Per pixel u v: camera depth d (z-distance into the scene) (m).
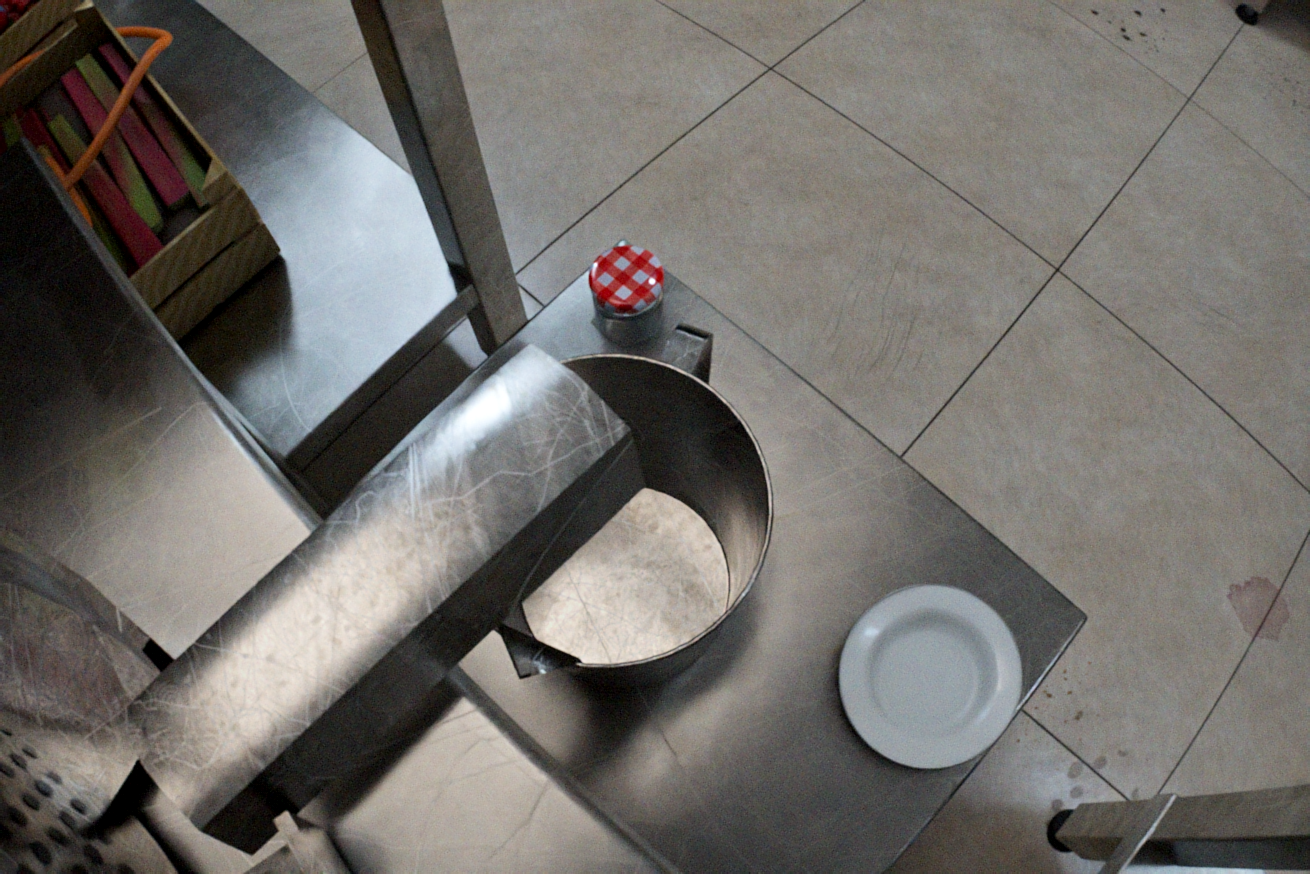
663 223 1.001
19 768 0.159
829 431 0.589
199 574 0.226
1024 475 0.898
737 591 0.489
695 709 0.525
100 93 0.741
